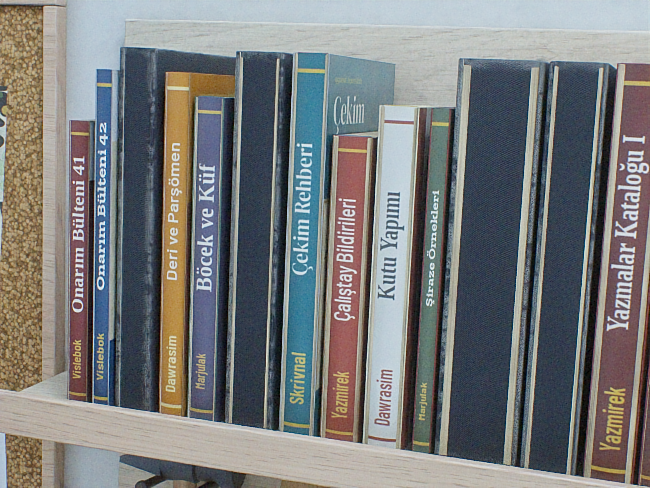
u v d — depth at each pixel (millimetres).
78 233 709
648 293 596
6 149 935
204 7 870
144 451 682
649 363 601
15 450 974
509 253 619
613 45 756
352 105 691
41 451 965
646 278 596
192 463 672
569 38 765
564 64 593
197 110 672
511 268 620
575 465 621
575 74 591
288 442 648
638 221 592
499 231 619
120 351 710
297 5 845
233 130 683
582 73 589
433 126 624
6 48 921
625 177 591
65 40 912
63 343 952
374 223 640
